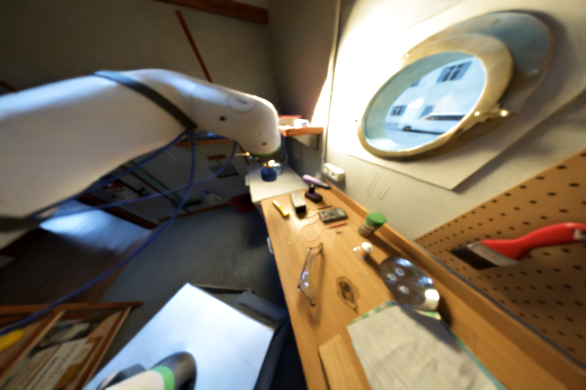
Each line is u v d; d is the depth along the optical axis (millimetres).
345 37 397
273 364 573
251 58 936
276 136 251
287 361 669
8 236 98
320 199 738
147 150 170
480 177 251
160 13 688
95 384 285
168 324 365
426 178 328
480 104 205
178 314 383
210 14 749
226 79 959
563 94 161
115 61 732
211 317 376
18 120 96
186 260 1153
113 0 621
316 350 281
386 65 319
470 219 270
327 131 660
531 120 184
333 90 521
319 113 668
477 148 237
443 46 217
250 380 285
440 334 295
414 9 251
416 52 249
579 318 197
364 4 322
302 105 805
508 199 218
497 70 182
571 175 167
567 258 189
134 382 224
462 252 283
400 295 355
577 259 183
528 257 220
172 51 784
